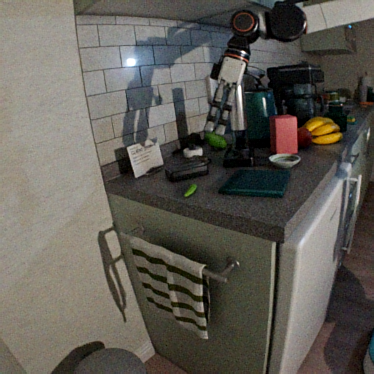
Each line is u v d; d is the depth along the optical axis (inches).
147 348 44.38
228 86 24.25
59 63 27.64
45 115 27.55
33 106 26.28
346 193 34.72
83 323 34.11
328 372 35.88
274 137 35.33
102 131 33.27
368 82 89.96
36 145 27.27
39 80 26.24
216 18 41.53
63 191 30.56
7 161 24.89
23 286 27.15
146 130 38.70
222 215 22.62
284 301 22.56
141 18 34.70
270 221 19.98
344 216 36.48
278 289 22.65
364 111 65.73
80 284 33.47
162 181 31.62
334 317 47.07
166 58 39.46
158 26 37.39
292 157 32.07
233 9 36.33
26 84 25.18
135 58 35.26
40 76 26.23
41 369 28.81
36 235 28.31
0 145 24.06
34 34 24.56
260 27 22.05
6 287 25.44
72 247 32.19
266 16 21.69
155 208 28.69
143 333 43.75
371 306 46.75
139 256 29.33
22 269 27.05
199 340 33.12
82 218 32.96
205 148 44.22
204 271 22.91
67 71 28.61
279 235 19.45
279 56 69.41
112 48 32.26
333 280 40.52
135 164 33.55
